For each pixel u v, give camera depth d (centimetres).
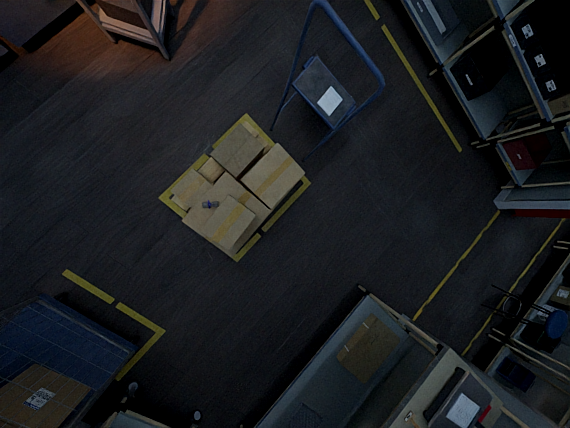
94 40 115.5
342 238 169.9
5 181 112.2
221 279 148.0
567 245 251.8
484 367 235.8
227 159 115.2
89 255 125.8
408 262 190.6
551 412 197.6
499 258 222.4
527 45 122.3
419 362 157.1
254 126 142.5
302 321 168.6
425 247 194.0
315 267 166.4
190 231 139.2
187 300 143.5
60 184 118.5
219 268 146.8
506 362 213.2
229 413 160.7
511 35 122.5
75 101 116.2
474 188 202.0
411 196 183.4
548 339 206.5
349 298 178.1
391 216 180.2
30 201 115.8
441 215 194.8
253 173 113.0
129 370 138.7
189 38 127.3
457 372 95.0
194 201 109.6
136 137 125.5
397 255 186.5
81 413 84.2
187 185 107.8
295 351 169.9
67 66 113.7
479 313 223.6
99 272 128.1
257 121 142.7
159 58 124.2
